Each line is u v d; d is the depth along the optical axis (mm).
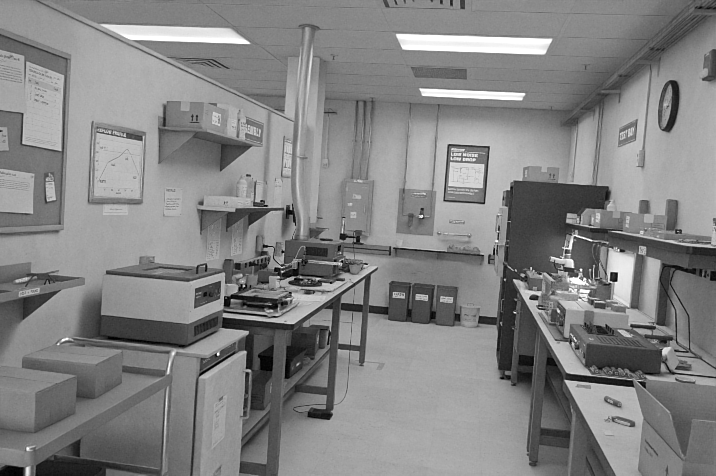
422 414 4860
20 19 2283
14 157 2295
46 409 1795
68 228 2654
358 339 7258
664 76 4383
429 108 8719
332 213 8989
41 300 2405
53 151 2505
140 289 2764
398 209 8841
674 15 4167
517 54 5497
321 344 5815
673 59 4209
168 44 6113
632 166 5062
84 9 5054
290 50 6000
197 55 6535
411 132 8771
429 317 8444
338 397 5126
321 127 6464
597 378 2584
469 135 8655
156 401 2723
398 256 8877
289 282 4400
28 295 2101
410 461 3970
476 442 4365
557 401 5434
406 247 8793
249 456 3875
